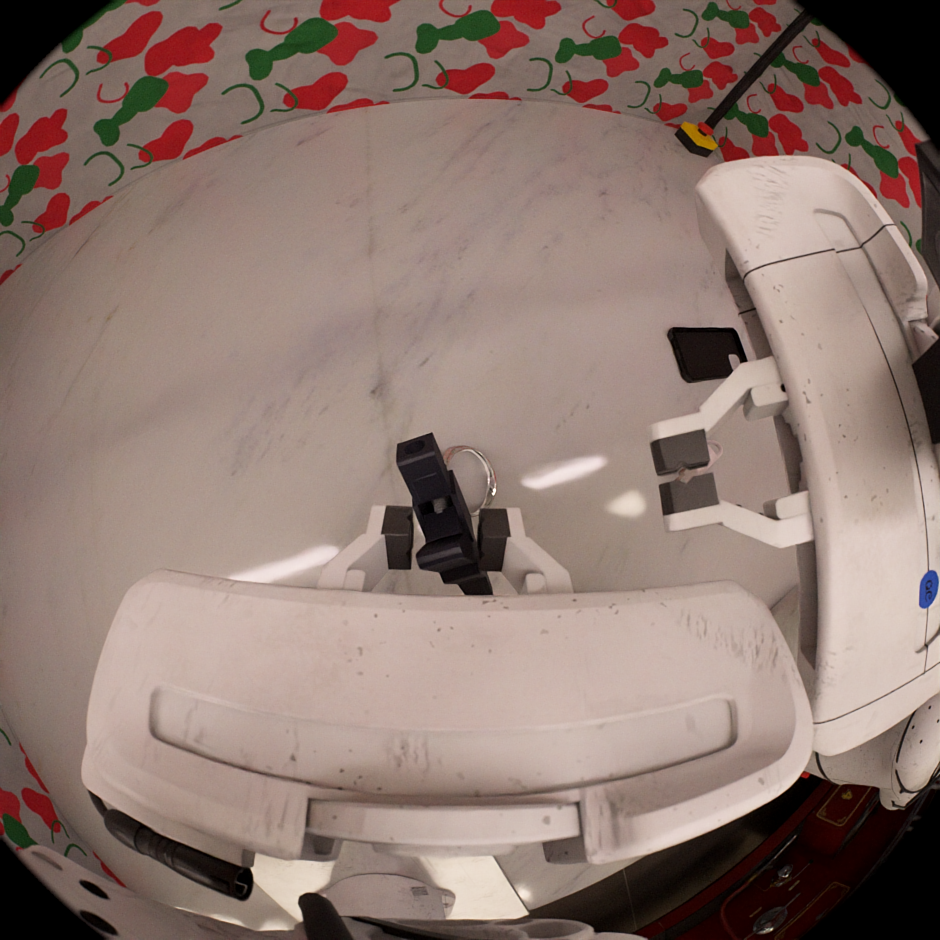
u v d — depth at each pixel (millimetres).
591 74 440
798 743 51
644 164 531
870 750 156
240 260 392
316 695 77
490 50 377
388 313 411
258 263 395
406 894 277
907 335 54
